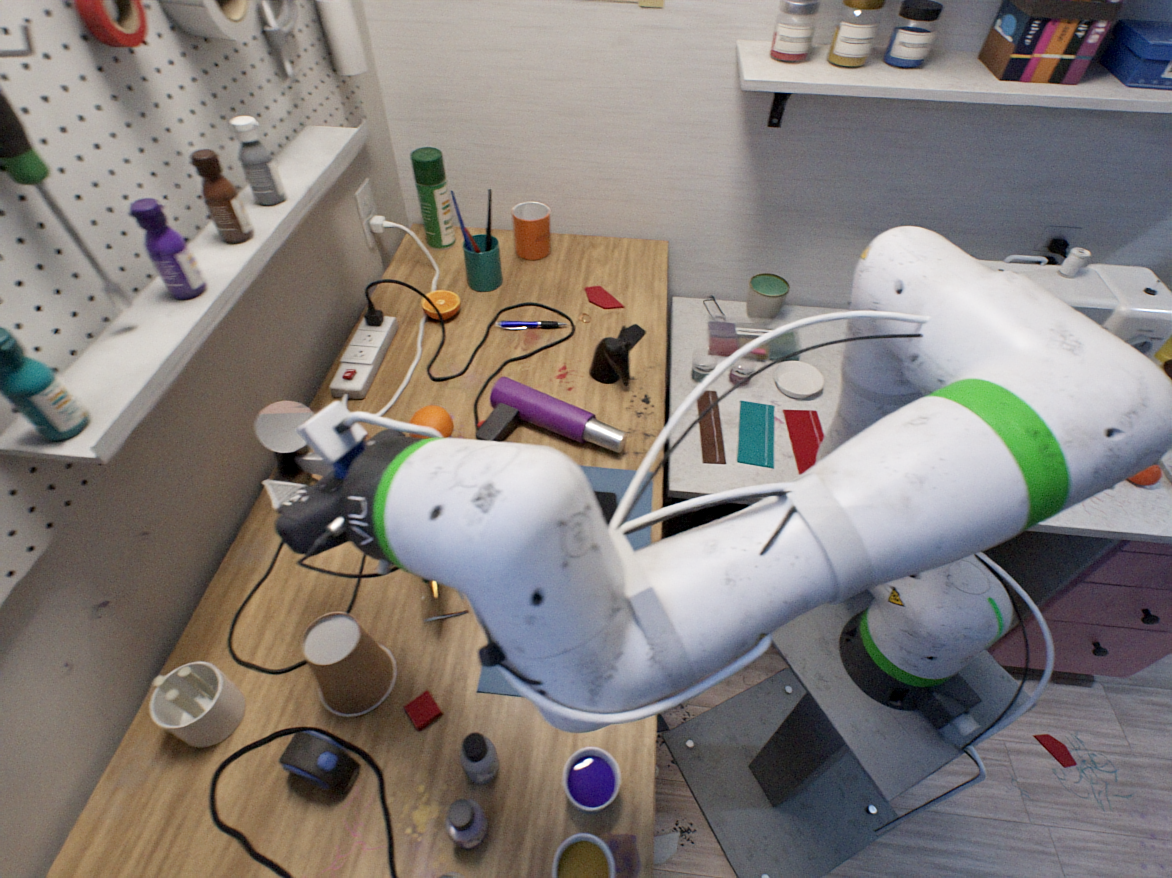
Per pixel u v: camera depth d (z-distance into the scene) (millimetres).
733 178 1313
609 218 1410
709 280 1502
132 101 628
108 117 601
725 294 1526
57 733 631
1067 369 453
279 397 984
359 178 1195
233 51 772
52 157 548
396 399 1059
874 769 856
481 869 623
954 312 519
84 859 624
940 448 440
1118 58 1018
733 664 453
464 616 803
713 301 1518
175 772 677
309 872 619
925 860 1390
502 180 1370
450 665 760
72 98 562
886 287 577
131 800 659
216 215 697
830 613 1009
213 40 735
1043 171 1237
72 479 597
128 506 697
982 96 976
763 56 1066
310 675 750
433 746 699
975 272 540
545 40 1159
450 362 1130
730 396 1297
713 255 1451
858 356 654
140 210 583
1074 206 1282
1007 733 1572
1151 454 451
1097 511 1113
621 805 662
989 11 1056
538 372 1116
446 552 377
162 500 749
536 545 356
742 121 1228
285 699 730
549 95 1230
